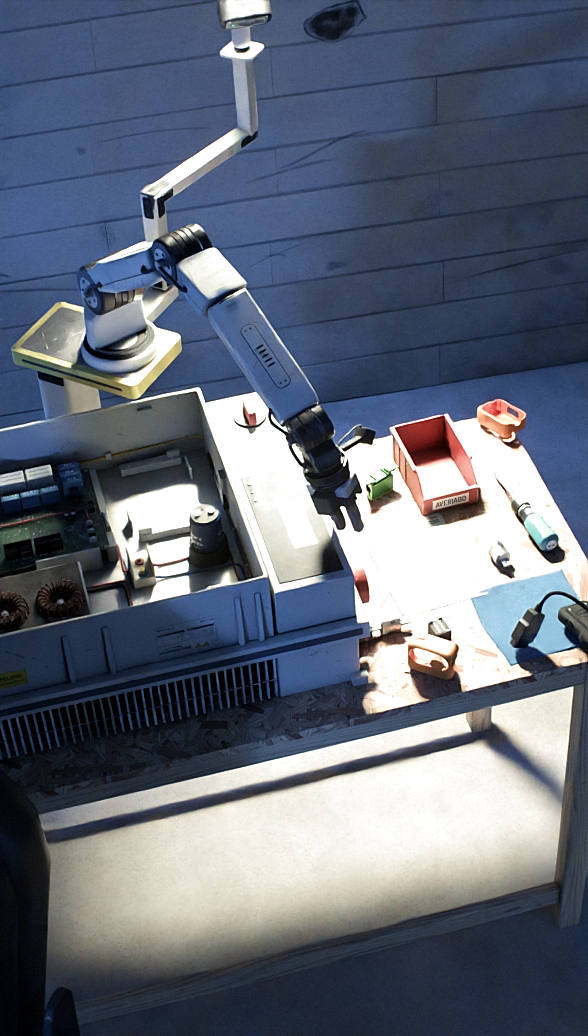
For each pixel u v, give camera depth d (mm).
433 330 4374
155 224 3047
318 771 3577
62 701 2528
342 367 4397
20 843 2192
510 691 2734
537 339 4458
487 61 3884
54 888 3388
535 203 4174
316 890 3355
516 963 3204
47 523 2743
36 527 2737
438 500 2942
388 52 3823
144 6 3636
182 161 3913
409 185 4070
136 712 2608
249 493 2684
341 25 3754
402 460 3004
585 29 3873
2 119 3750
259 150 3932
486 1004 3142
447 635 2723
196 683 2662
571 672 2744
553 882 3192
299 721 2633
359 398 4474
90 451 2854
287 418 2496
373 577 2854
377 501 2991
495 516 2947
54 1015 2377
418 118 3952
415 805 3497
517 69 3912
